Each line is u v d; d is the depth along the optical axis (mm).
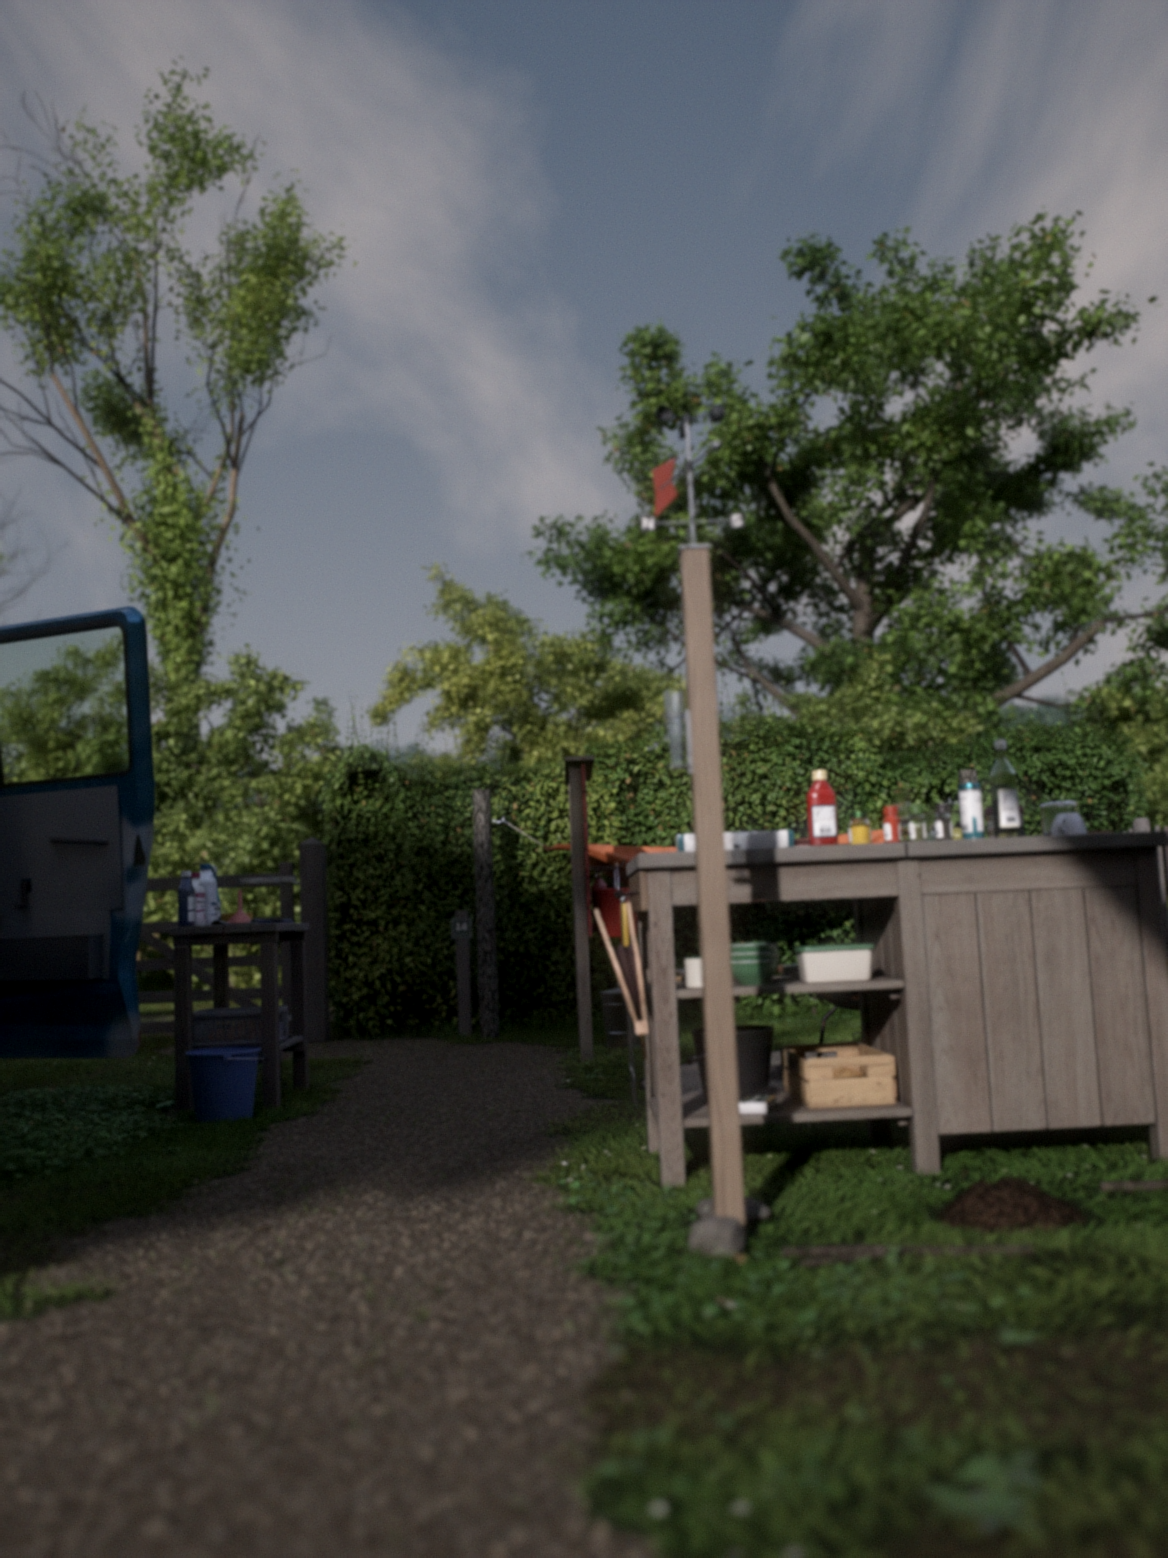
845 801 8789
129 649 4429
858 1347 2061
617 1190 3272
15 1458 1749
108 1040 4476
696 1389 1908
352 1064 6834
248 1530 1510
